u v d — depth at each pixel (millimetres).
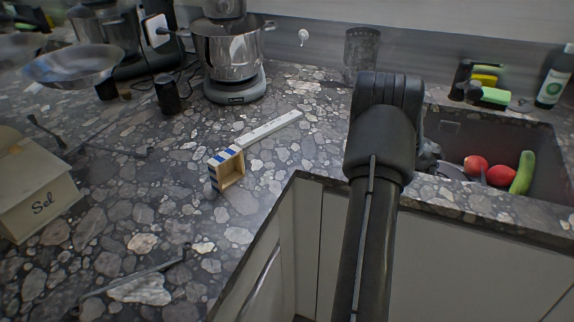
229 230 726
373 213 435
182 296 611
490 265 833
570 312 822
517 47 1063
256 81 1150
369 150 461
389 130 469
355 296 388
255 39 1026
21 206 693
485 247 807
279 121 1025
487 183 1136
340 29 1244
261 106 1129
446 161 1221
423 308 1035
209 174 799
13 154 734
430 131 1180
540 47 1039
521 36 1045
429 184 822
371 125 479
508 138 1090
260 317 932
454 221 813
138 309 594
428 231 847
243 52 1021
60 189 760
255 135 971
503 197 783
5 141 737
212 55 1018
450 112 1114
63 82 700
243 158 829
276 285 1012
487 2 1029
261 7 1317
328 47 1302
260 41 1051
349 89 1208
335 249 1034
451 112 1113
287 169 877
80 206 791
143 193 820
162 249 692
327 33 1272
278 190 818
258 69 1126
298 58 1378
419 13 1117
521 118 1040
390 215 439
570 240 693
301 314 1364
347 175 513
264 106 1128
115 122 1071
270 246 873
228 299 693
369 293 393
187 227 735
